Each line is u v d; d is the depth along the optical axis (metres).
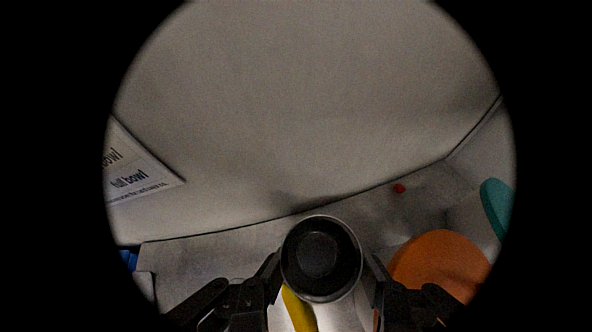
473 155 0.227
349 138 0.111
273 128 0.081
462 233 0.142
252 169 0.105
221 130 0.069
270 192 0.145
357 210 0.227
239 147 0.083
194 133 0.063
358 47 0.053
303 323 0.101
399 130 0.124
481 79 0.084
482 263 0.060
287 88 0.063
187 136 0.062
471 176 0.240
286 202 0.182
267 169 0.111
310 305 0.132
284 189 0.149
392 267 0.085
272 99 0.065
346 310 0.125
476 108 0.139
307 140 0.099
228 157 0.087
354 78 0.068
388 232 0.195
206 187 0.103
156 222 0.122
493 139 0.166
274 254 0.078
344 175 0.168
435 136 0.168
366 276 0.062
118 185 0.054
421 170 0.284
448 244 0.082
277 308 0.129
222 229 0.204
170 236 0.174
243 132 0.075
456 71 0.072
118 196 0.061
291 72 0.057
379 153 0.150
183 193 0.098
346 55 0.056
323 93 0.071
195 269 0.152
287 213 0.223
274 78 0.057
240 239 0.194
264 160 0.101
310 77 0.062
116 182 0.052
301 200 0.192
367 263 0.064
